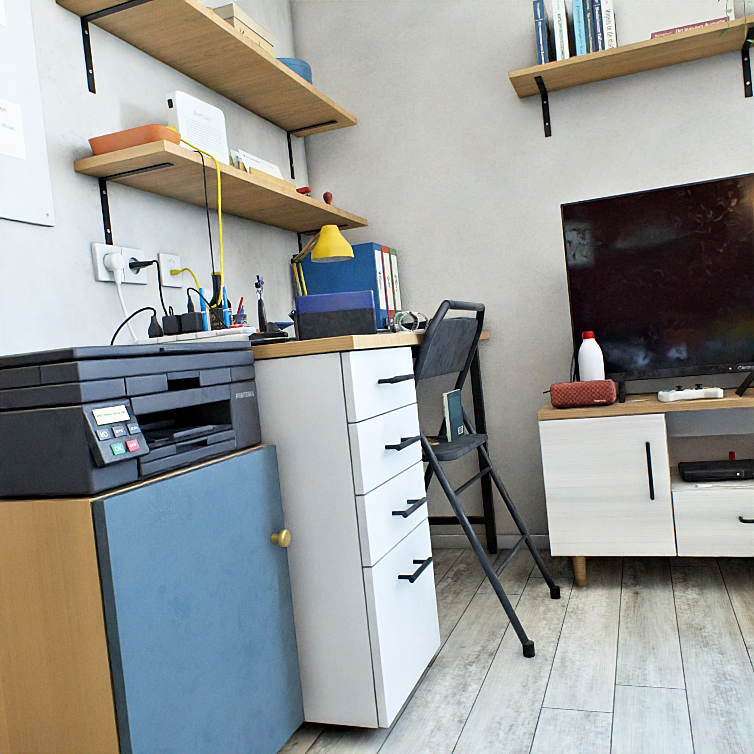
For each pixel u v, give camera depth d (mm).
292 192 1920
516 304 2339
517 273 2331
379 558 1295
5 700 937
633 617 1720
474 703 1388
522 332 2338
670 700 1324
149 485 944
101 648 875
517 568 2176
